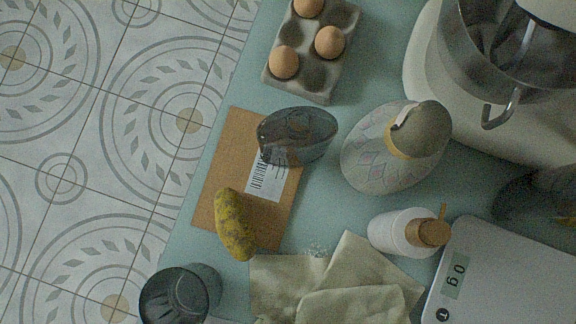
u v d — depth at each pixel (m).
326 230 0.629
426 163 0.527
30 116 1.411
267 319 0.567
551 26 0.450
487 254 0.612
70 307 1.331
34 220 1.365
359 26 0.674
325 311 0.577
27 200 1.373
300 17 0.653
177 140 1.412
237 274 0.617
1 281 1.337
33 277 1.342
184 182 1.394
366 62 0.666
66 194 1.379
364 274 0.610
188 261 0.618
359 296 0.591
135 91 1.432
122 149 1.404
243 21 1.475
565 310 0.604
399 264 0.625
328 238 0.628
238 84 0.656
